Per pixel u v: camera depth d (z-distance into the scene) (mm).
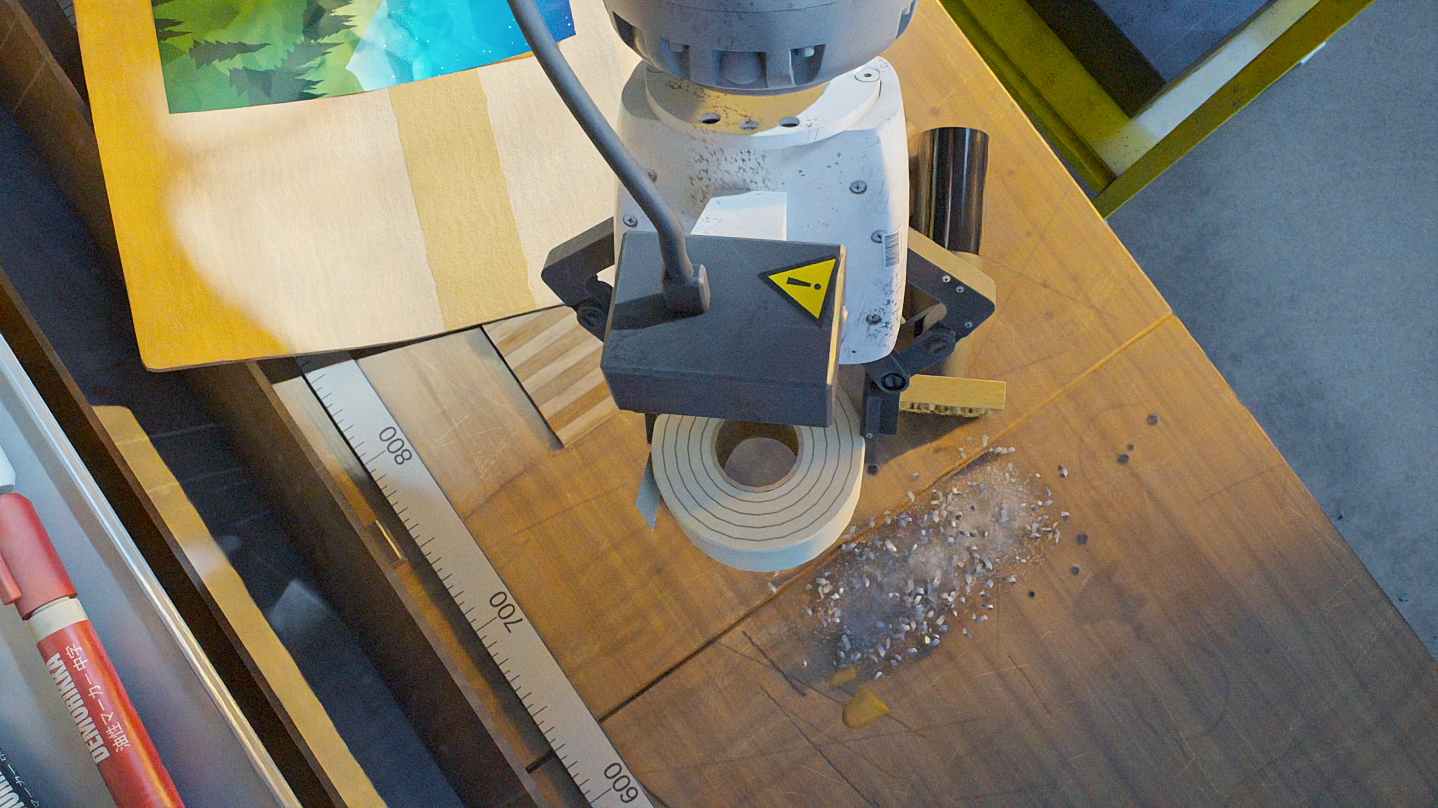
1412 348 1539
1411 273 1551
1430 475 1519
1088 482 648
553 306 654
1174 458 650
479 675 631
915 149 668
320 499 612
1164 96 1346
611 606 636
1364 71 1585
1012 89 1371
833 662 634
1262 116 1575
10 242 627
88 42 642
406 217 655
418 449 645
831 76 365
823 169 401
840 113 390
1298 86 1581
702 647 636
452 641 633
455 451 646
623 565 639
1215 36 1249
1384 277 1550
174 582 635
